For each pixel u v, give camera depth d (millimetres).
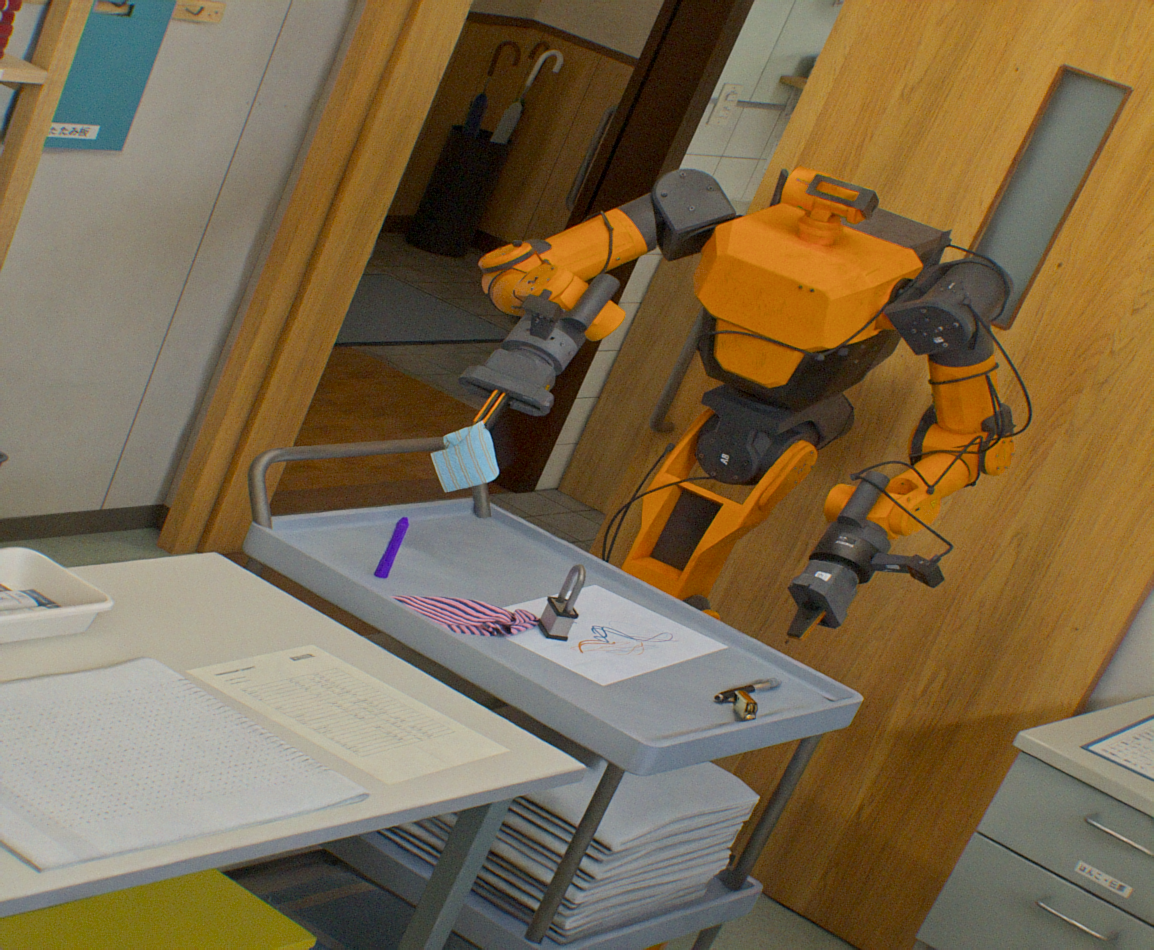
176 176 4683
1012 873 3562
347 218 4852
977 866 3594
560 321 3328
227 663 2873
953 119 3973
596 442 6109
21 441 4788
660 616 3340
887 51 4033
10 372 4665
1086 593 3907
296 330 4932
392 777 2703
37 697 2639
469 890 2938
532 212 8362
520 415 6044
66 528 5009
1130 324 3826
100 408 4891
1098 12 3812
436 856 3154
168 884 3019
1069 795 3498
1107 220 3833
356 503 5692
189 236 4797
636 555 3819
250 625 2999
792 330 3566
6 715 2580
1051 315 3902
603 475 6105
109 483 5031
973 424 3630
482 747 2843
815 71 4115
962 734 4058
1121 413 3847
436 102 8186
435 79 4805
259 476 3202
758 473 3772
